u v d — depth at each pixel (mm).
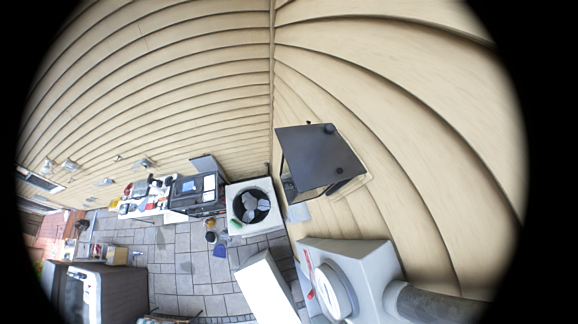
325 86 301
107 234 1348
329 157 171
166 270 1274
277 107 902
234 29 470
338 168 169
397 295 100
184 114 858
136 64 401
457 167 69
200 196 1226
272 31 506
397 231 165
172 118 842
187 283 1224
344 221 353
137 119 699
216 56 578
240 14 402
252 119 1129
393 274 139
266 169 2088
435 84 70
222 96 841
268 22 466
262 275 865
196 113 890
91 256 845
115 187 1261
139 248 1373
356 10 110
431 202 104
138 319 550
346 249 249
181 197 1207
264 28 500
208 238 1502
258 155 1670
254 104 982
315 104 386
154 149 1034
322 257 333
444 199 86
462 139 60
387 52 113
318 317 994
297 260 1266
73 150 483
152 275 1179
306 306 1133
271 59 666
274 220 1193
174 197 1201
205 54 547
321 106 358
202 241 1606
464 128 52
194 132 1049
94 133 544
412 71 92
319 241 478
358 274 166
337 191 351
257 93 898
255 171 2056
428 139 104
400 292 100
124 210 1041
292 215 747
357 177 257
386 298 111
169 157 1215
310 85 388
